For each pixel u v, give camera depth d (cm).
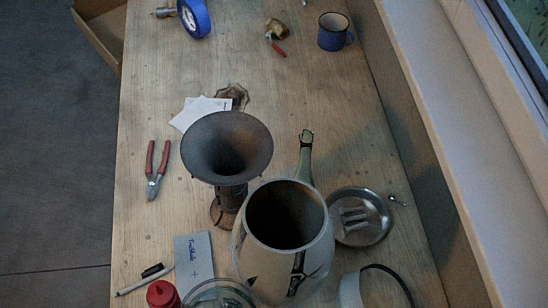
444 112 83.6
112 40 274.1
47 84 254.8
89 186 219.5
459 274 94.5
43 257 199.3
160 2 153.7
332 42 138.6
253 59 139.5
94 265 198.1
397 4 100.1
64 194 216.8
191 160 89.7
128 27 146.7
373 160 120.5
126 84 133.3
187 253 104.9
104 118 242.1
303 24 148.6
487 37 80.2
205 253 105.0
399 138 121.2
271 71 136.9
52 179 221.2
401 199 114.3
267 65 138.3
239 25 147.8
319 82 134.9
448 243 98.4
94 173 223.6
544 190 68.8
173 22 148.2
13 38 275.5
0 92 251.3
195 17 134.9
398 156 121.3
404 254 106.4
